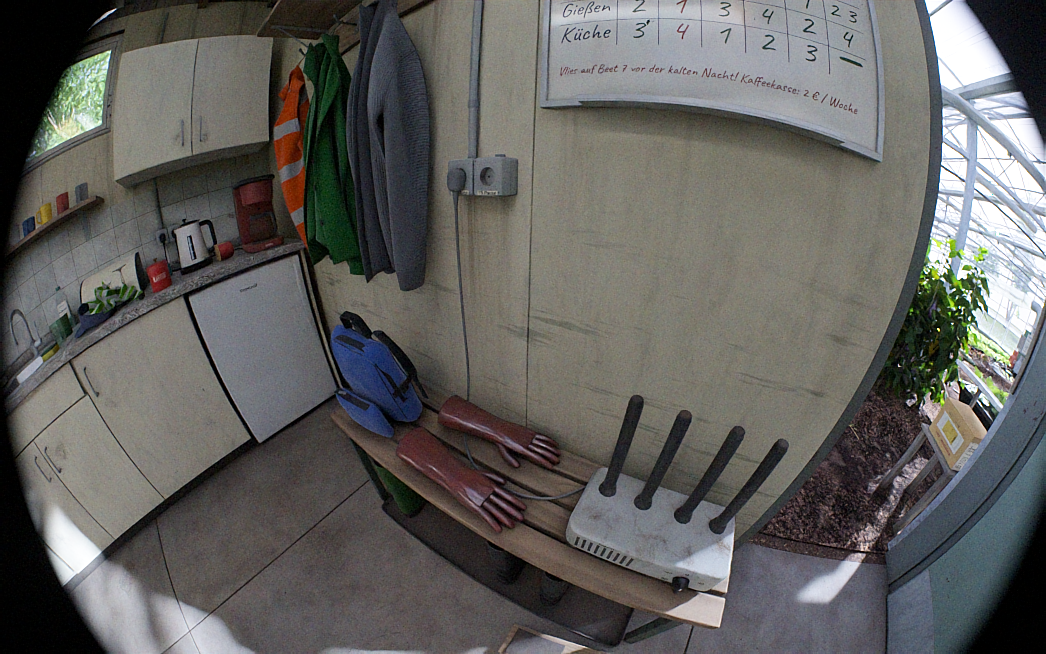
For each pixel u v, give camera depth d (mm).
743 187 388
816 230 347
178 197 760
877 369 347
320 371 1354
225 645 276
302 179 786
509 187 562
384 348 672
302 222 857
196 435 745
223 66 546
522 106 502
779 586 635
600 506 539
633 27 335
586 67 406
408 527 915
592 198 524
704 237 455
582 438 789
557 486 671
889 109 182
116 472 334
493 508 576
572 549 528
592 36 372
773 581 661
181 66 359
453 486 605
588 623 651
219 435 854
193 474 711
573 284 618
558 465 728
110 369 369
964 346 732
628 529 490
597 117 452
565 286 629
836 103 234
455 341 882
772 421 505
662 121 405
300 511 868
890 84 157
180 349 672
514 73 475
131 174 384
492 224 653
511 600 704
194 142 612
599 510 531
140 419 492
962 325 697
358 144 528
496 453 754
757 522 609
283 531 768
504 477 706
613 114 437
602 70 397
